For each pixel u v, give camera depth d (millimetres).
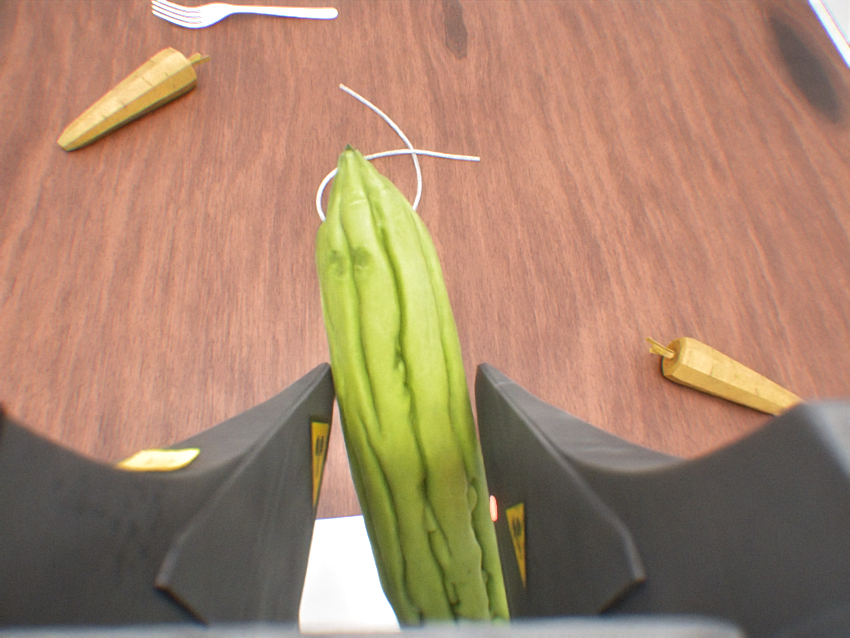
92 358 348
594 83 529
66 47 462
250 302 379
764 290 443
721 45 583
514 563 105
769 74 571
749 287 442
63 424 328
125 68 460
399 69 502
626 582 54
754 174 502
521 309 405
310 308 383
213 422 340
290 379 359
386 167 449
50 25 470
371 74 495
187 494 57
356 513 327
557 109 506
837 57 601
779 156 517
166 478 52
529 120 495
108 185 407
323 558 317
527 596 96
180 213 404
